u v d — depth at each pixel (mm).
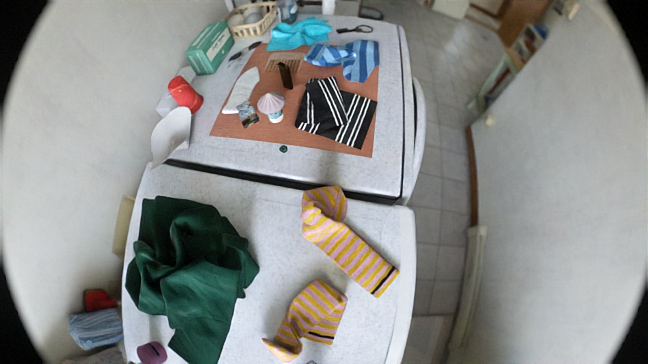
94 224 326
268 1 617
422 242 1303
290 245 378
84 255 272
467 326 948
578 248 363
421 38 1991
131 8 242
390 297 346
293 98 484
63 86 145
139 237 368
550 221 578
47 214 149
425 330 1103
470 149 1468
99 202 348
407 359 1037
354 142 443
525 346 444
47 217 148
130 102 409
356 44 536
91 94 250
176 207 391
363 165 430
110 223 394
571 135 454
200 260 304
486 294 931
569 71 379
